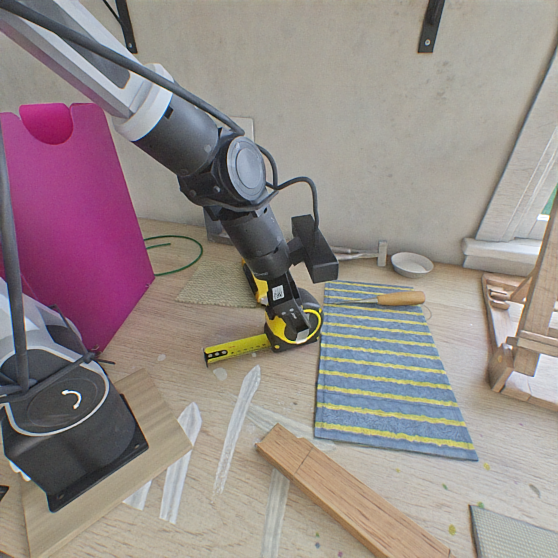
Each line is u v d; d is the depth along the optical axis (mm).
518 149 516
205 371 409
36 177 311
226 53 574
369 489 276
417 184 606
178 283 587
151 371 407
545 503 286
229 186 260
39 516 261
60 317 268
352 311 518
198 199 292
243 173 265
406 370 412
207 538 259
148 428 330
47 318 257
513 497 289
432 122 540
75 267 372
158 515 272
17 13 132
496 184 566
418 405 367
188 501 281
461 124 529
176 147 222
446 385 392
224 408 363
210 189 265
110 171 441
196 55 591
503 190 558
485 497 289
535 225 614
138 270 532
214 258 675
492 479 303
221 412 358
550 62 450
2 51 708
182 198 795
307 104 583
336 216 696
